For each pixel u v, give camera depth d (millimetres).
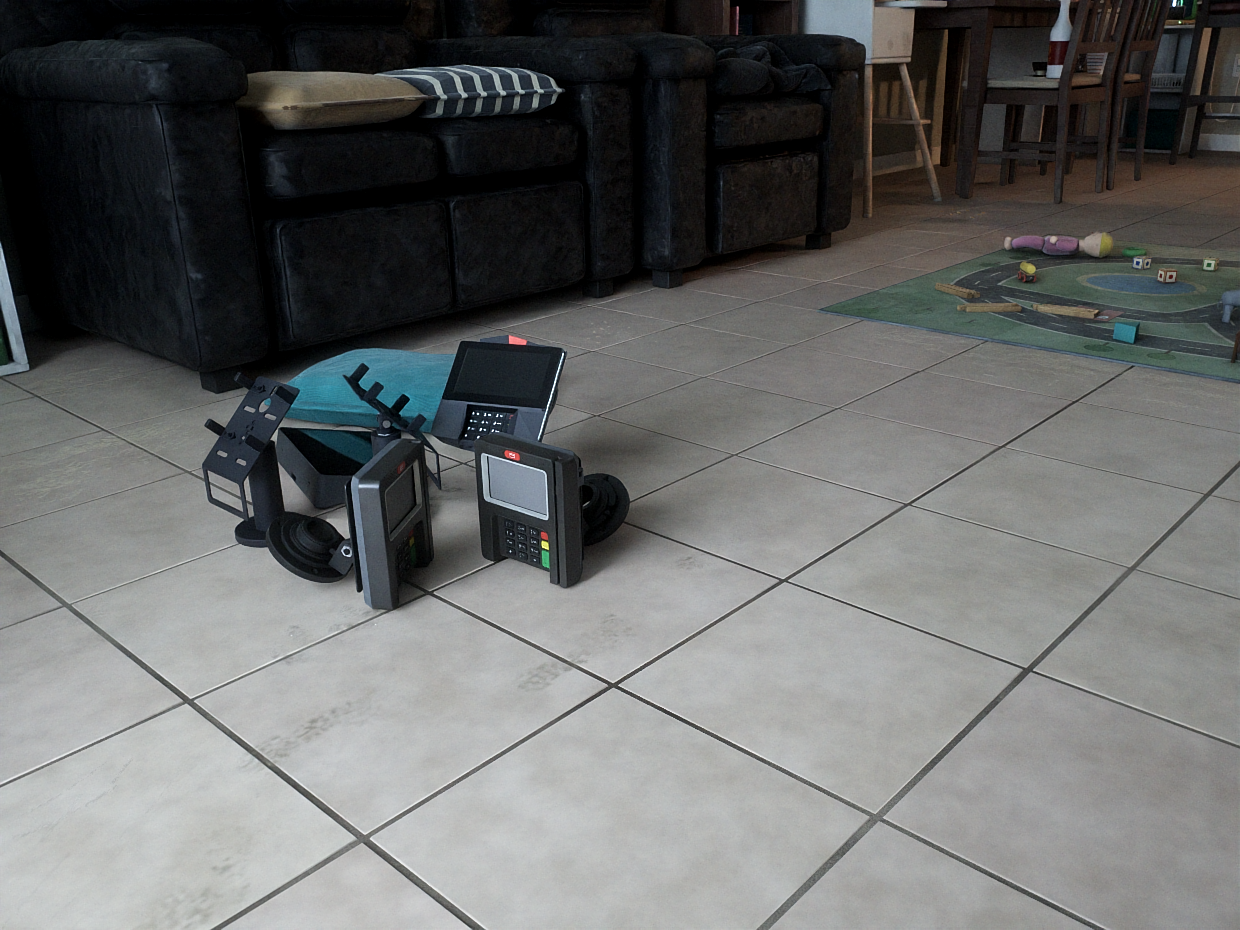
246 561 1380
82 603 1283
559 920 803
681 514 1493
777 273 3041
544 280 2548
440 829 899
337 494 1527
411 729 1033
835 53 3085
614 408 1940
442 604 1264
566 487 1245
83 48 1947
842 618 1216
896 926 792
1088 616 1210
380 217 2174
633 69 2580
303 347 2376
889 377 2082
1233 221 3738
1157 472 1605
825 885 831
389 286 2222
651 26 3363
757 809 916
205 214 1907
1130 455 1672
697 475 1627
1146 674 1098
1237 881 828
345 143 2077
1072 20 4741
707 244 2954
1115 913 800
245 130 2185
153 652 1175
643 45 2642
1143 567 1319
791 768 967
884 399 1955
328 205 2185
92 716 1063
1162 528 1423
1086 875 836
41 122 2138
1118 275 2900
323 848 881
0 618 1252
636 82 2688
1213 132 6012
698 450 1727
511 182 2502
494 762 982
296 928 801
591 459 1699
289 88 1992
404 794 943
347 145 2074
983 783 942
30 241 2360
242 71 1886
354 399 1822
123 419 1929
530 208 2461
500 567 1351
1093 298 2651
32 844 892
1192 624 1189
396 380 1824
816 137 3208
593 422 1865
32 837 900
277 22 2608
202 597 1291
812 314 2576
